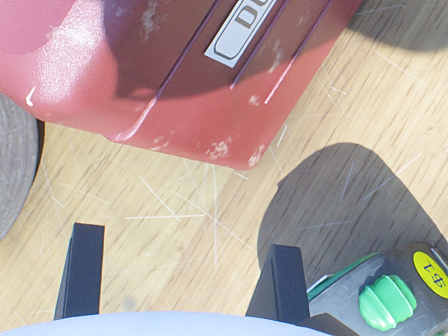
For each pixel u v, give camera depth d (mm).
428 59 389
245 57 333
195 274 399
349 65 397
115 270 408
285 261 141
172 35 286
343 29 392
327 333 119
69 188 419
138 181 412
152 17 272
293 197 394
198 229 402
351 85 395
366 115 392
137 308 403
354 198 388
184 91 310
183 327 108
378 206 385
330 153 393
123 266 407
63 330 105
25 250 419
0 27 264
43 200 421
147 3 267
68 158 421
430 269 343
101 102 274
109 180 415
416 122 387
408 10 394
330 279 325
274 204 396
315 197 392
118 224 411
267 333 111
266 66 351
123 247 409
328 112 396
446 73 387
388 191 385
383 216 384
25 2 264
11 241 422
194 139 334
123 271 407
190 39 299
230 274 396
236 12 310
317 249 389
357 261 332
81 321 107
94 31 261
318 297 317
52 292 413
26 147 412
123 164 414
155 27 276
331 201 390
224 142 356
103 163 417
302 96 400
